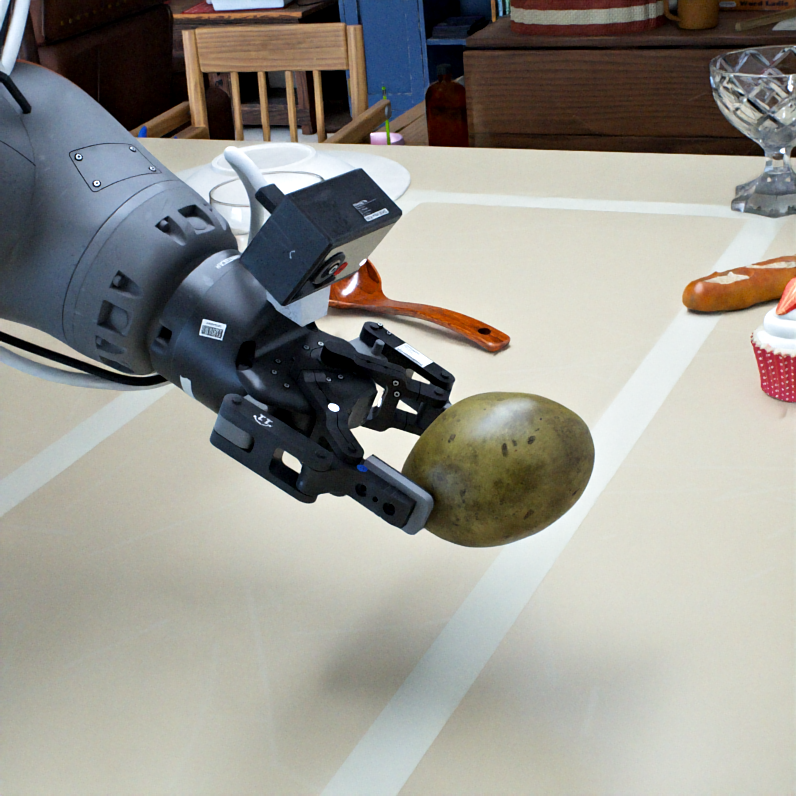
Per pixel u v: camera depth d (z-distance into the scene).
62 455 1.015
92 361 1.169
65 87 0.762
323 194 0.686
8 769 0.703
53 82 0.759
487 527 0.674
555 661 0.743
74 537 0.907
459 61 5.490
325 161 1.536
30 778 0.695
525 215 1.411
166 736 0.715
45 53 3.122
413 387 0.749
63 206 0.728
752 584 0.791
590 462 0.676
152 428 1.043
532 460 0.662
